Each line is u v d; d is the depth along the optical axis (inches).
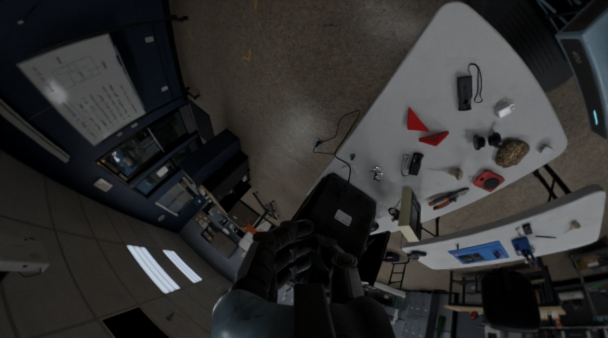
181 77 76.16
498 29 9.28
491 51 7.08
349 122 47.40
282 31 35.27
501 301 21.61
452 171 16.39
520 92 7.15
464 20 6.90
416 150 18.27
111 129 39.26
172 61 62.94
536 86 5.79
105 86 28.82
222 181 81.16
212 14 37.28
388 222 32.00
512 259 18.11
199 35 46.71
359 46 30.71
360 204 26.23
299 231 6.44
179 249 119.33
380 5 21.89
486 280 31.29
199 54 55.14
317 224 21.47
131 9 25.12
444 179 18.38
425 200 22.68
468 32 7.35
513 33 8.21
